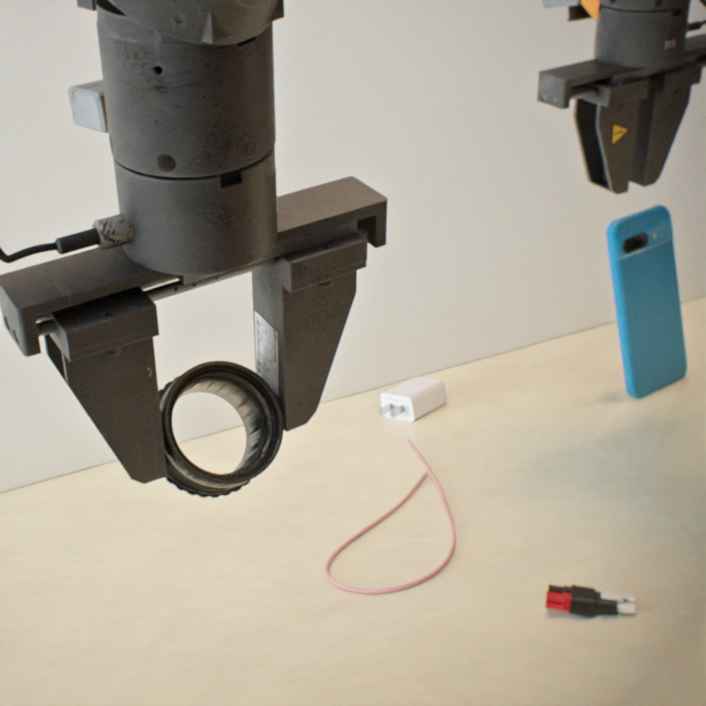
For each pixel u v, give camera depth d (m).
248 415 0.456
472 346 1.057
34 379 0.959
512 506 0.742
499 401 0.941
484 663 0.573
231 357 1.000
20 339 0.368
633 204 1.075
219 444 0.977
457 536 0.716
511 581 0.648
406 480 0.819
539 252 1.059
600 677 0.542
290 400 0.437
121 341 0.378
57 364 0.405
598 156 0.768
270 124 0.361
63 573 0.782
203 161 0.349
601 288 1.081
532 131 1.037
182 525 0.822
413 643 0.605
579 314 1.080
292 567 0.721
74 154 0.937
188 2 0.318
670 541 0.656
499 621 0.609
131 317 0.375
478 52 1.011
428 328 1.043
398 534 0.736
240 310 0.995
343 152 0.995
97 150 0.941
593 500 0.727
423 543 0.716
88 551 0.810
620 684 0.533
